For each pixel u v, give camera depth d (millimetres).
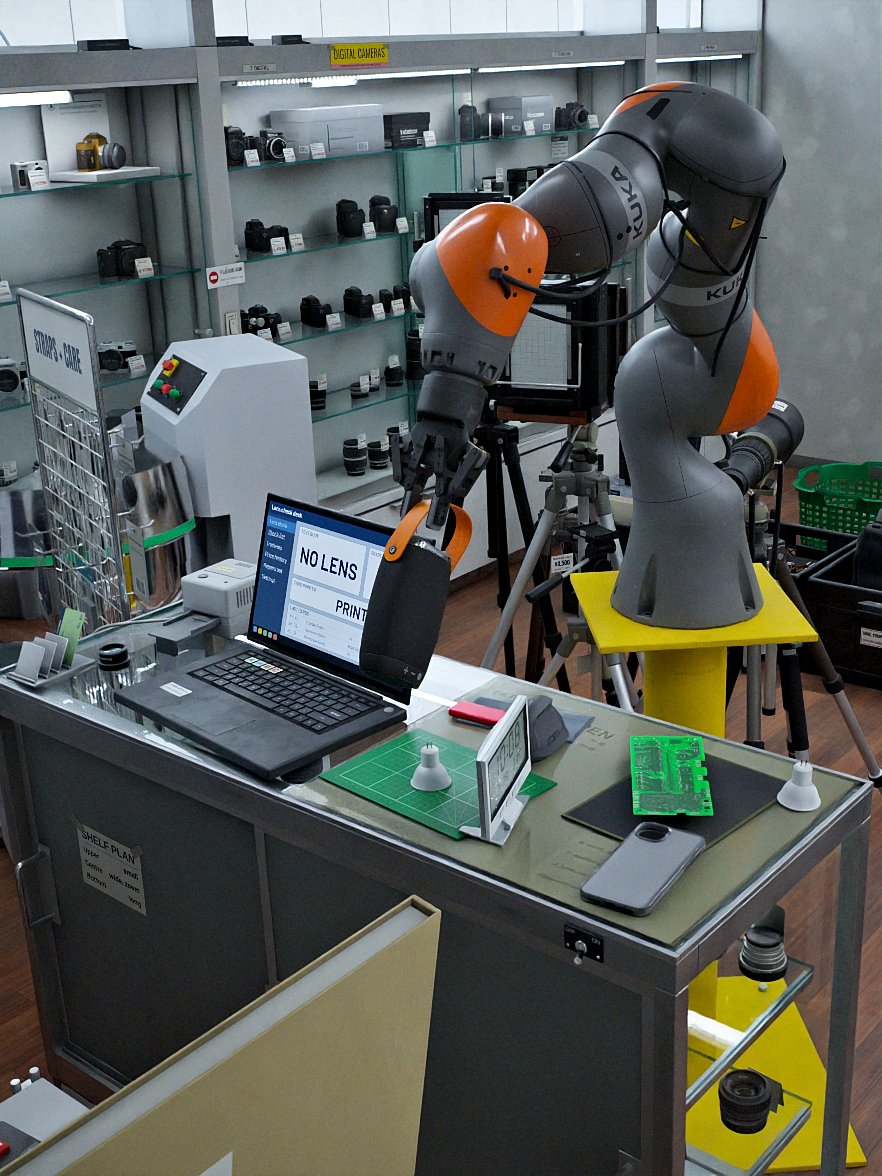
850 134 5754
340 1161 503
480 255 1623
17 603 2902
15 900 3282
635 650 2163
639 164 1742
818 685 4198
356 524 2010
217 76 3794
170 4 3737
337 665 2037
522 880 1562
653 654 2313
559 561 3782
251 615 2176
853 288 5933
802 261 6043
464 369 1647
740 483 2765
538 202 1735
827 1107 1896
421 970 500
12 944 3116
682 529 2190
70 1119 881
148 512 2938
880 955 2950
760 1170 1771
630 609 2253
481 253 1623
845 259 5919
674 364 2117
